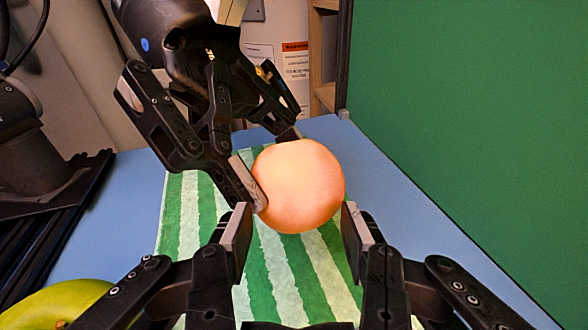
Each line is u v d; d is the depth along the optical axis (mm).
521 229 224
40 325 153
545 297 215
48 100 1396
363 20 404
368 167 396
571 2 162
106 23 1154
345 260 267
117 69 1207
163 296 84
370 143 451
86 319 67
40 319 154
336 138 473
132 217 341
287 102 223
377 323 59
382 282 77
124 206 360
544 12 177
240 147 469
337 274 255
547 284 211
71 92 1402
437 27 267
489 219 253
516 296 229
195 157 127
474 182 261
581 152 173
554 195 193
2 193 355
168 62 145
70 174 373
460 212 288
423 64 297
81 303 164
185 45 156
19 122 316
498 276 245
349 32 448
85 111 1476
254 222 317
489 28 215
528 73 194
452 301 73
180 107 1177
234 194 144
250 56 1111
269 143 470
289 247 284
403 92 343
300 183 146
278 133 217
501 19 205
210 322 60
